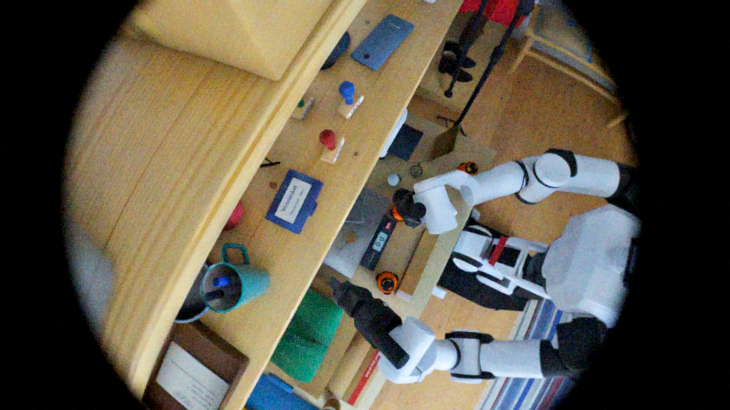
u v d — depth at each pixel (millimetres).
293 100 154
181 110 147
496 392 1455
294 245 473
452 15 537
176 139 143
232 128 140
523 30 1825
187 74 153
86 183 148
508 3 1070
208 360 442
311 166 501
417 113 1899
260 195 501
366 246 841
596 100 1753
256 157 147
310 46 145
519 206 1678
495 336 1533
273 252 475
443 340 597
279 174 506
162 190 138
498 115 1823
